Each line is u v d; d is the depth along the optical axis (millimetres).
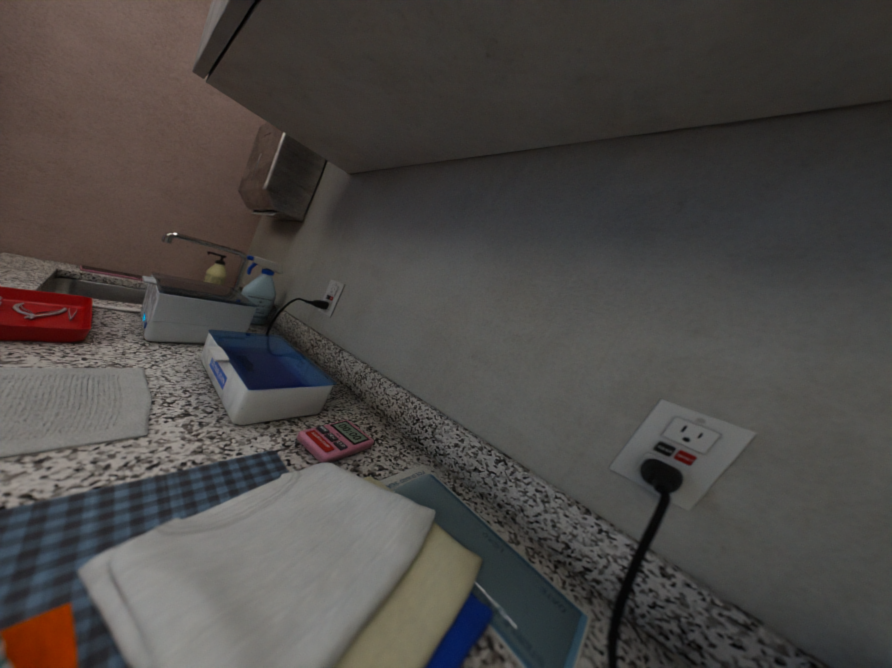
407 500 264
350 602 176
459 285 450
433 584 207
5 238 769
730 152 271
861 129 224
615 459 284
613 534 267
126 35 742
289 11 298
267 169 753
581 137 350
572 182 362
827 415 212
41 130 727
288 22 313
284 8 297
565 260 352
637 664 214
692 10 197
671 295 281
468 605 206
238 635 144
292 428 376
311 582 183
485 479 354
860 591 192
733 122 273
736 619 213
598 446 299
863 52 192
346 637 157
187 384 403
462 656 178
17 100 686
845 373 210
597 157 348
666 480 231
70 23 684
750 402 237
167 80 821
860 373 206
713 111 265
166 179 915
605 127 323
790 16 185
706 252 270
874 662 185
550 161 386
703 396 255
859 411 203
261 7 304
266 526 222
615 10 211
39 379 319
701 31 208
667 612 236
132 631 141
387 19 274
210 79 480
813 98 229
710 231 270
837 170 228
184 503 229
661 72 245
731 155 270
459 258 459
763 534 222
